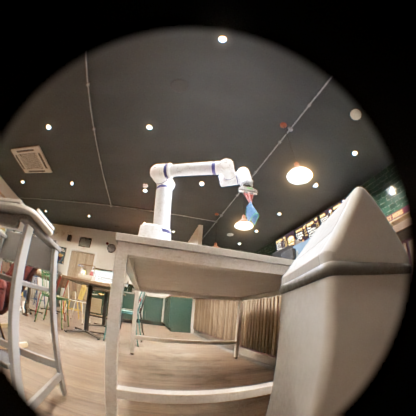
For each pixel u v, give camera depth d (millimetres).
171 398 556
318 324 339
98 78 1556
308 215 4400
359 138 1809
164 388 1056
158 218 1518
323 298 337
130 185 4007
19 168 3021
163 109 2176
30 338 1277
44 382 652
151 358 1822
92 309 5340
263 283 1257
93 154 3016
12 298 362
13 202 383
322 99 1512
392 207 2004
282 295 618
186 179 3730
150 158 3186
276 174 3231
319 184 3196
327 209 3730
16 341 340
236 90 1783
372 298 288
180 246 703
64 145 2679
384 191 2167
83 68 1338
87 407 594
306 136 2222
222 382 1239
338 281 316
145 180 3825
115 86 1735
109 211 5219
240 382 1226
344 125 1738
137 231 6525
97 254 6369
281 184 3480
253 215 1209
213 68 1513
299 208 4179
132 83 1726
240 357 2125
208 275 1111
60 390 651
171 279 1356
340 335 282
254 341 2013
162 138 2723
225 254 732
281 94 1679
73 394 667
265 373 1409
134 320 1950
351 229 341
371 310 281
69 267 6014
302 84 1424
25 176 3357
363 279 305
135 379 1139
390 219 1994
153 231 1294
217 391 613
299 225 4989
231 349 2602
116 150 2965
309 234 4398
